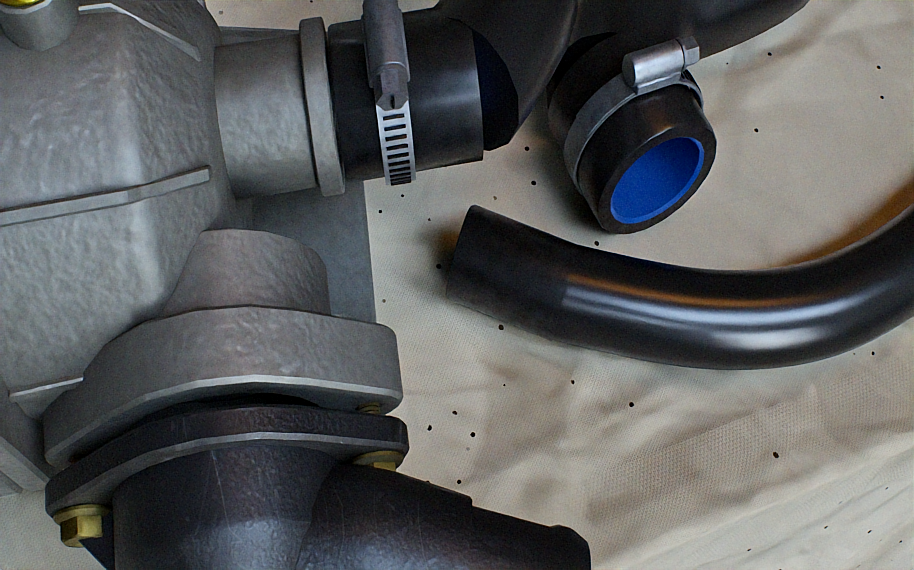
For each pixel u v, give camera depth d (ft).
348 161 0.992
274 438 0.885
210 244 0.930
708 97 1.456
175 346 0.892
